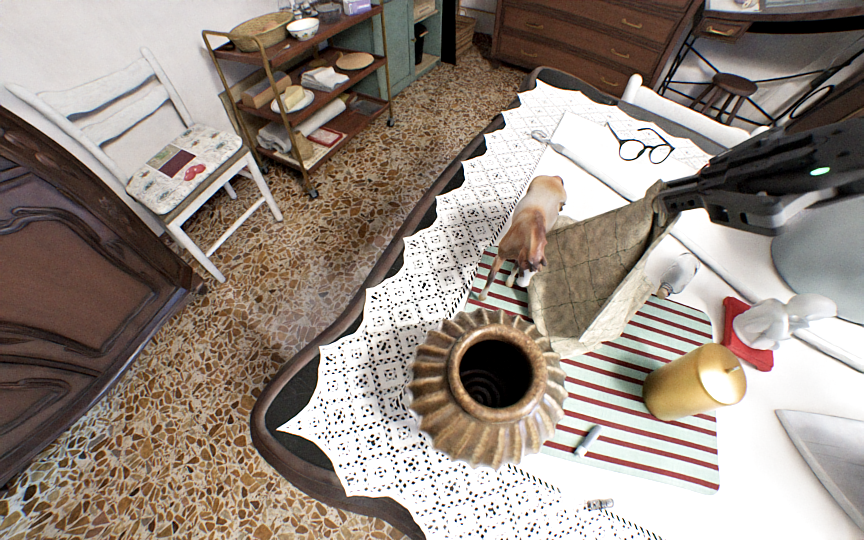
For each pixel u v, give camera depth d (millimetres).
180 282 1185
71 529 876
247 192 1650
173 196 976
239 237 1495
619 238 303
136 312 1028
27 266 707
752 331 365
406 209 1572
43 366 819
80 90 863
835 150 163
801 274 424
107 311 931
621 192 537
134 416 1053
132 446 997
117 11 898
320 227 1519
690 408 293
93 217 779
